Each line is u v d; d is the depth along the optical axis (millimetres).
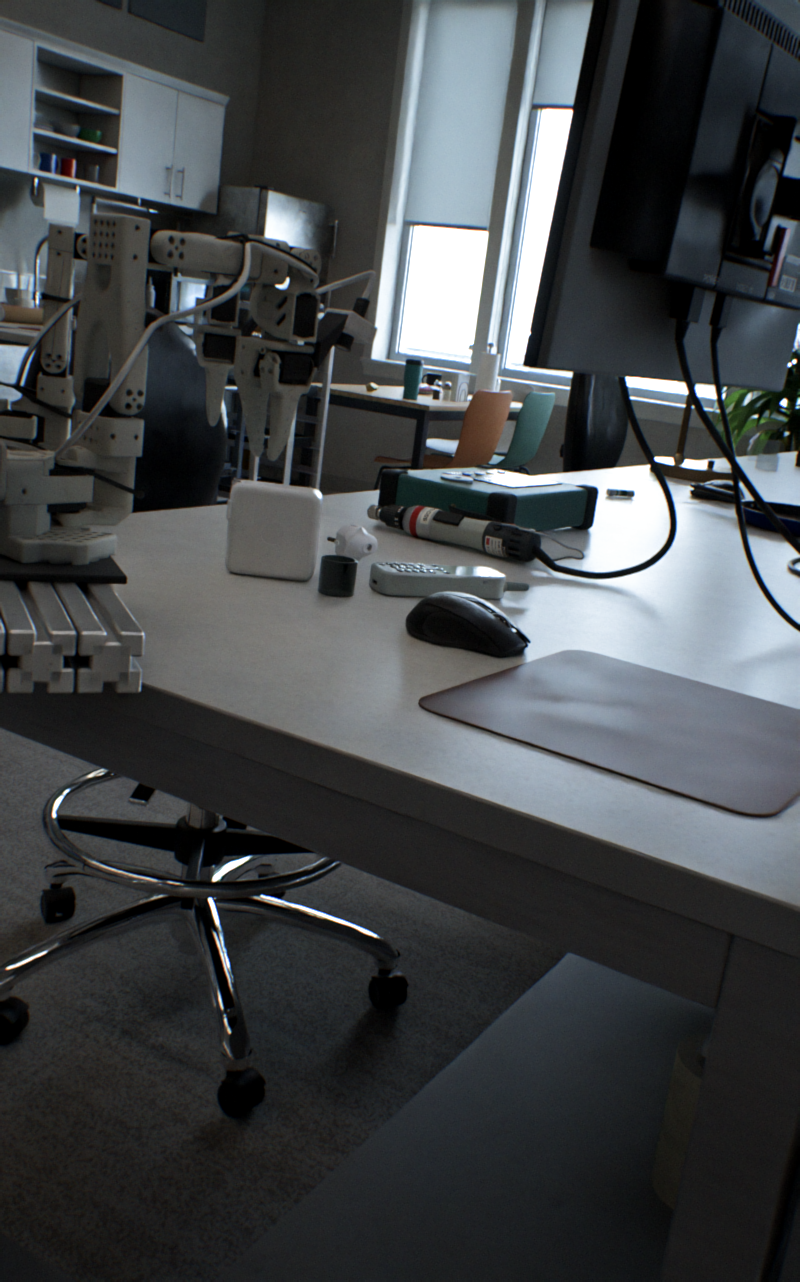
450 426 7122
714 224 1037
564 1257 1092
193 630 936
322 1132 1660
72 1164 1538
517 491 1556
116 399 910
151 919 1868
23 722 871
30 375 1683
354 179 7208
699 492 2276
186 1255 1417
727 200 1042
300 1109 1701
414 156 7108
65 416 1235
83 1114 1632
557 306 945
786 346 1341
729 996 622
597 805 688
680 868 620
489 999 2045
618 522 1824
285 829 759
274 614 1016
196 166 6702
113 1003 1893
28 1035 1786
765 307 1263
